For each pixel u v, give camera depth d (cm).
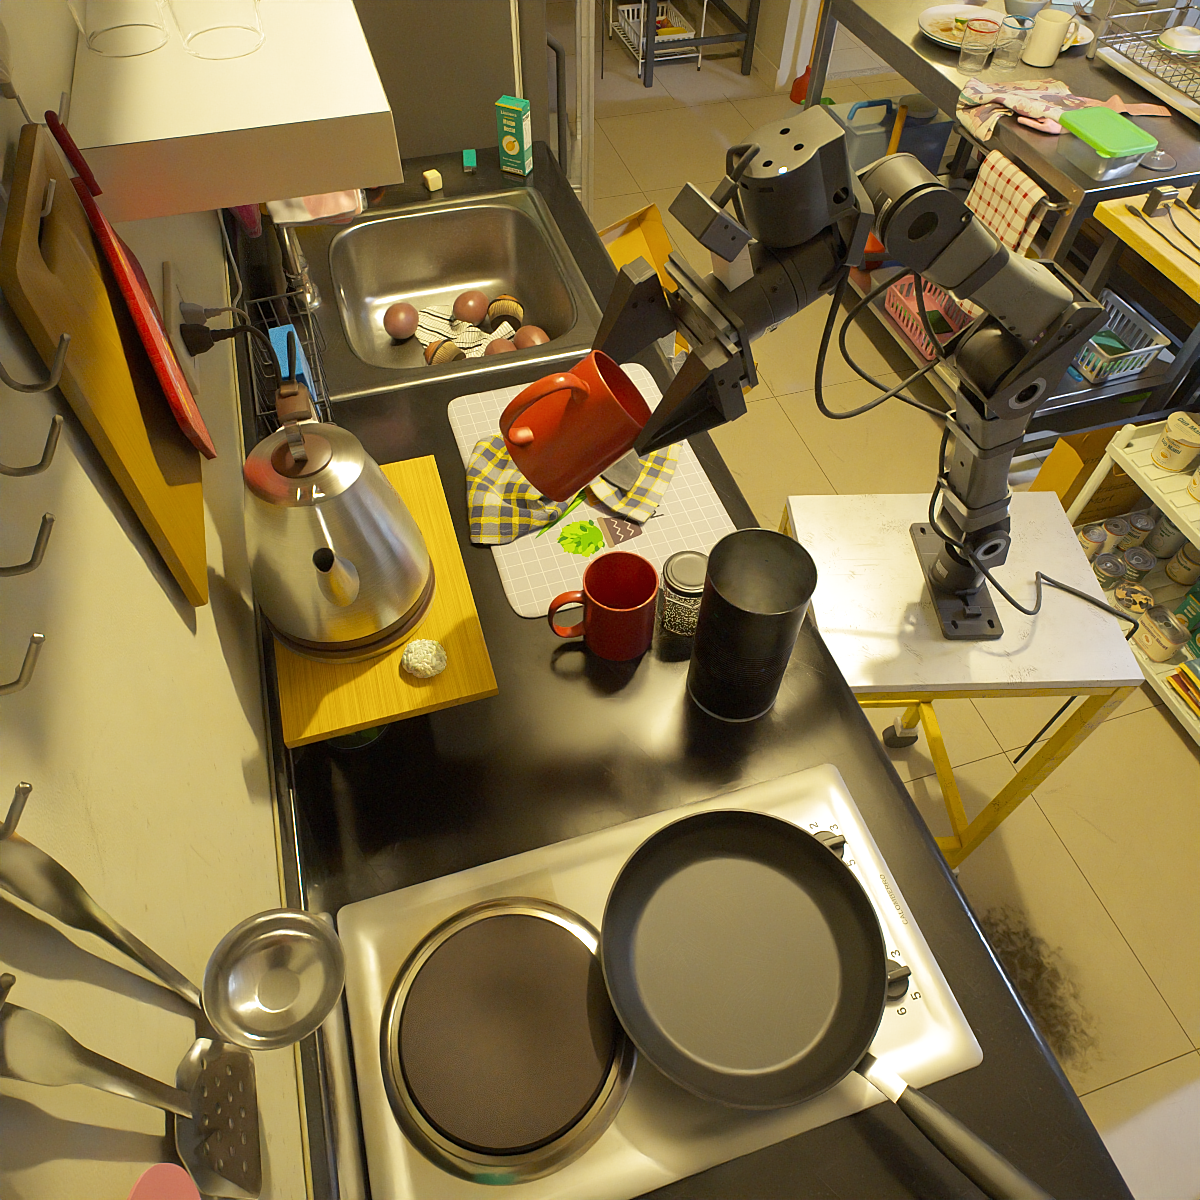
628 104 364.0
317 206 115.9
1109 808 178.1
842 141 57.1
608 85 374.5
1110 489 207.3
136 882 43.2
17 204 45.2
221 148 63.1
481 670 78.1
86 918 34.7
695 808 85.7
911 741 183.0
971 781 181.3
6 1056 26.6
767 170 57.6
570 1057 70.9
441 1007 73.0
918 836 84.8
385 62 151.1
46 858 32.3
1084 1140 69.7
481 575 103.5
